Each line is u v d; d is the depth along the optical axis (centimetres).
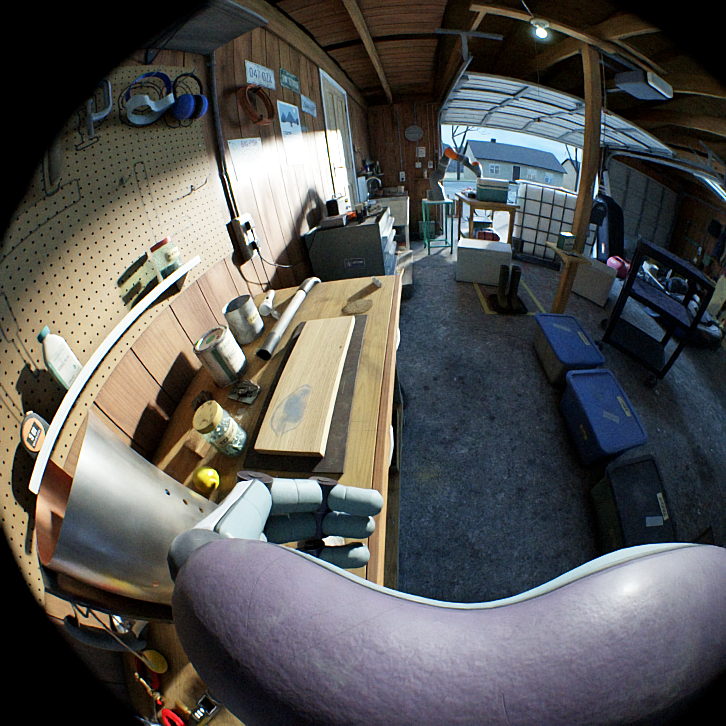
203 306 60.3
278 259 104.4
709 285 74.2
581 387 125.4
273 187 86.7
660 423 128.8
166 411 46.3
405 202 261.8
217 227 56.9
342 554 9.7
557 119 164.0
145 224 28.9
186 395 52.9
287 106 69.9
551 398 155.2
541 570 87.0
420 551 100.9
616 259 302.4
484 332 205.6
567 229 254.3
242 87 33.5
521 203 262.1
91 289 18.7
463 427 146.1
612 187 282.2
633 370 166.8
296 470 38.8
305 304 77.6
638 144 123.4
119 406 30.5
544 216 256.9
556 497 111.1
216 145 42.4
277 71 45.0
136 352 36.1
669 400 140.8
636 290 132.6
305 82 72.6
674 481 97.5
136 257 29.6
